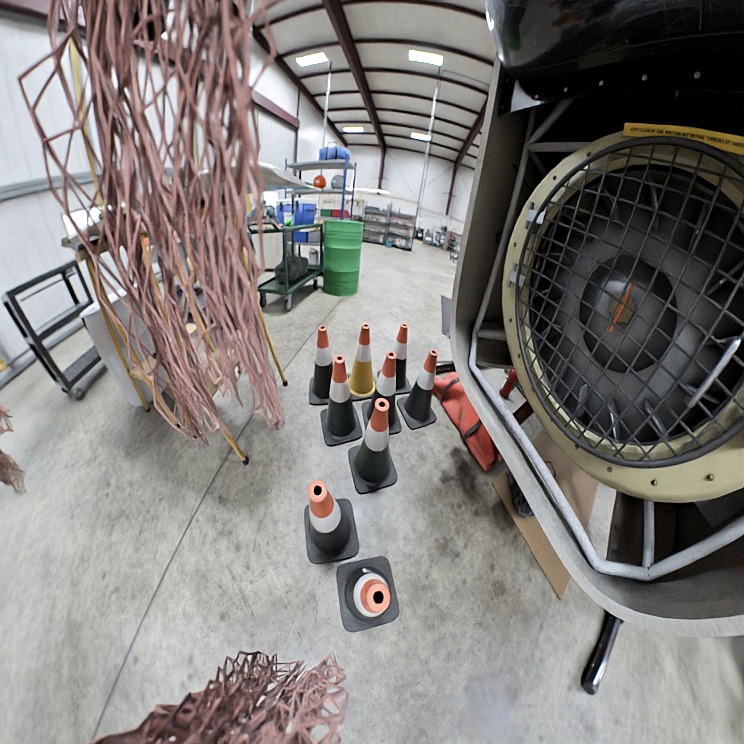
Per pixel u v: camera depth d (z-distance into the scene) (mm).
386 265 4549
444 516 858
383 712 280
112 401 689
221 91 59
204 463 757
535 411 399
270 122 4390
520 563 669
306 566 612
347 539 700
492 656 398
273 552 611
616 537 235
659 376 153
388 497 902
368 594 326
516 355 433
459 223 12515
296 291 2572
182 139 72
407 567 678
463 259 520
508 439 449
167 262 128
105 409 619
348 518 780
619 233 191
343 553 675
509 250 404
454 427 1288
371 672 377
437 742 201
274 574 552
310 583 570
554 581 563
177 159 77
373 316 2276
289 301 2042
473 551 733
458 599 581
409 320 2366
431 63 3356
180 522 518
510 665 357
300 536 692
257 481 804
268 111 3966
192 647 243
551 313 416
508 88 223
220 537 565
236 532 609
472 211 442
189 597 351
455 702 295
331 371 1211
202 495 648
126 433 621
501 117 295
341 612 510
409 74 3991
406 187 12391
